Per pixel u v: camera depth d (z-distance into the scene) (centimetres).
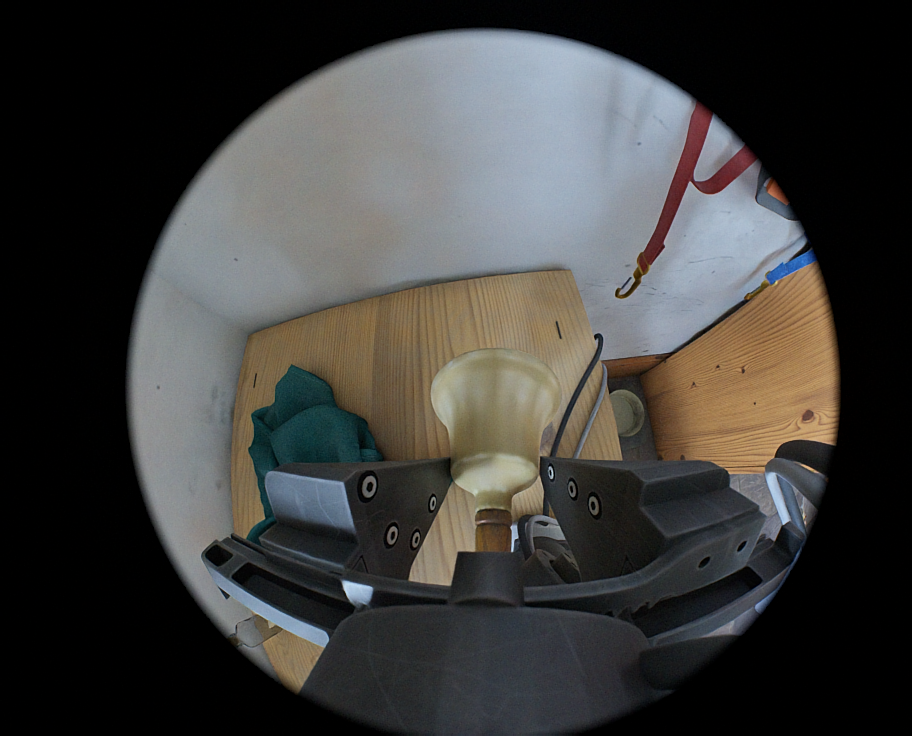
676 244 26.5
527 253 29.1
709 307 43.4
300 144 11.3
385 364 28.2
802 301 21.1
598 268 32.4
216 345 26.8
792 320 24.7
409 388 27.2
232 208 13.6
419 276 31.1
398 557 6.5
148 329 13.7
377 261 27.0
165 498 14.0
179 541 13.8
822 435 18.6
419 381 27.3
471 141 15.0
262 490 23.3
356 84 8.3
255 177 12.1
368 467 6.0
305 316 31.6
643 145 14.0
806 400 23.1
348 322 30.5
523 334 28.1
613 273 33.5
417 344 28.7
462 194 20.2
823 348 17.9
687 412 62.7
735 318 40.4
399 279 30.9
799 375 24.6
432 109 11.8
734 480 73.3
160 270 13.5
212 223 13.6
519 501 23.1
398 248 25.7
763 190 10.3
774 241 20.3
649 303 42.2
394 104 10.8
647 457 80.6
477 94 11.0
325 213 18.8
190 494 18.5
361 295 32.6
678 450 67.6
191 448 20.5
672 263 30.5
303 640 18.4
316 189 16.0
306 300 30.6
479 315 29.2
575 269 32.6
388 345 28.9
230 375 29.7
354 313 30.8
